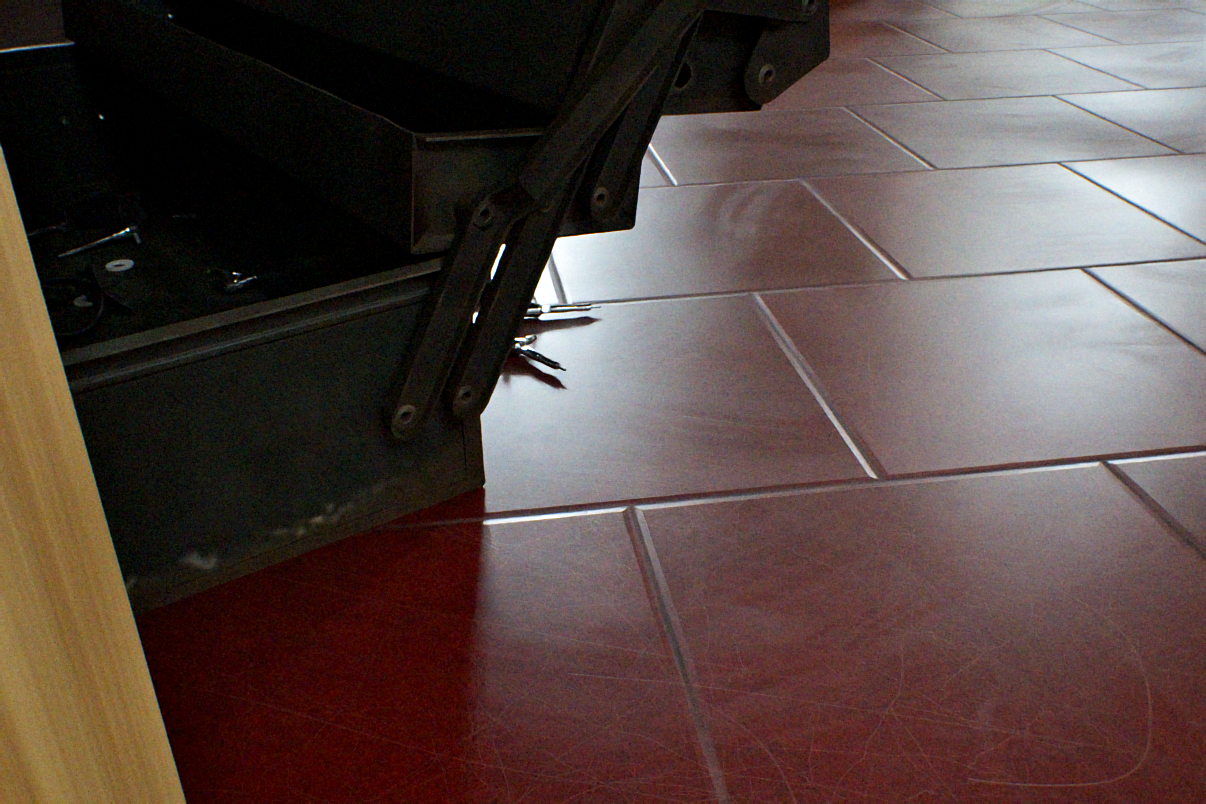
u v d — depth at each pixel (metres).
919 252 0.669
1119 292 0.610
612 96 0.385
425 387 0.398
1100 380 0.519
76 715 0.138
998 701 0.335
